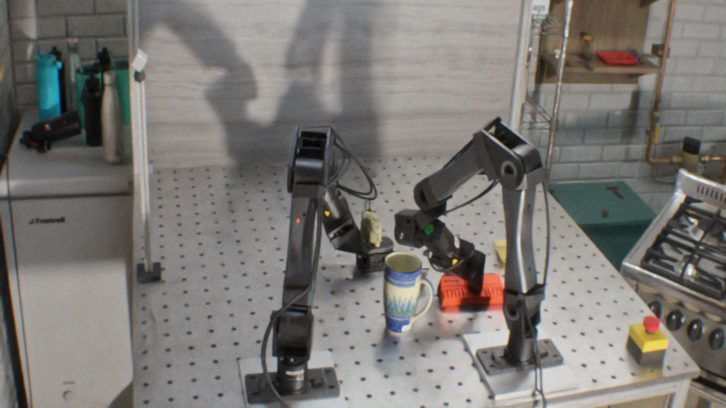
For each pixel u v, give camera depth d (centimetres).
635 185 390.2
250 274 199.5
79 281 262.8
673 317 221.6
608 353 181.8
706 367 220.1
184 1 227.6
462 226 227.8
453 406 163.7
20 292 241.5
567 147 372.5
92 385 278.9
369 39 246.7
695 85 376.2
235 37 235.6
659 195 395.7
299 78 245.6
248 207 228.2
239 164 251.1
